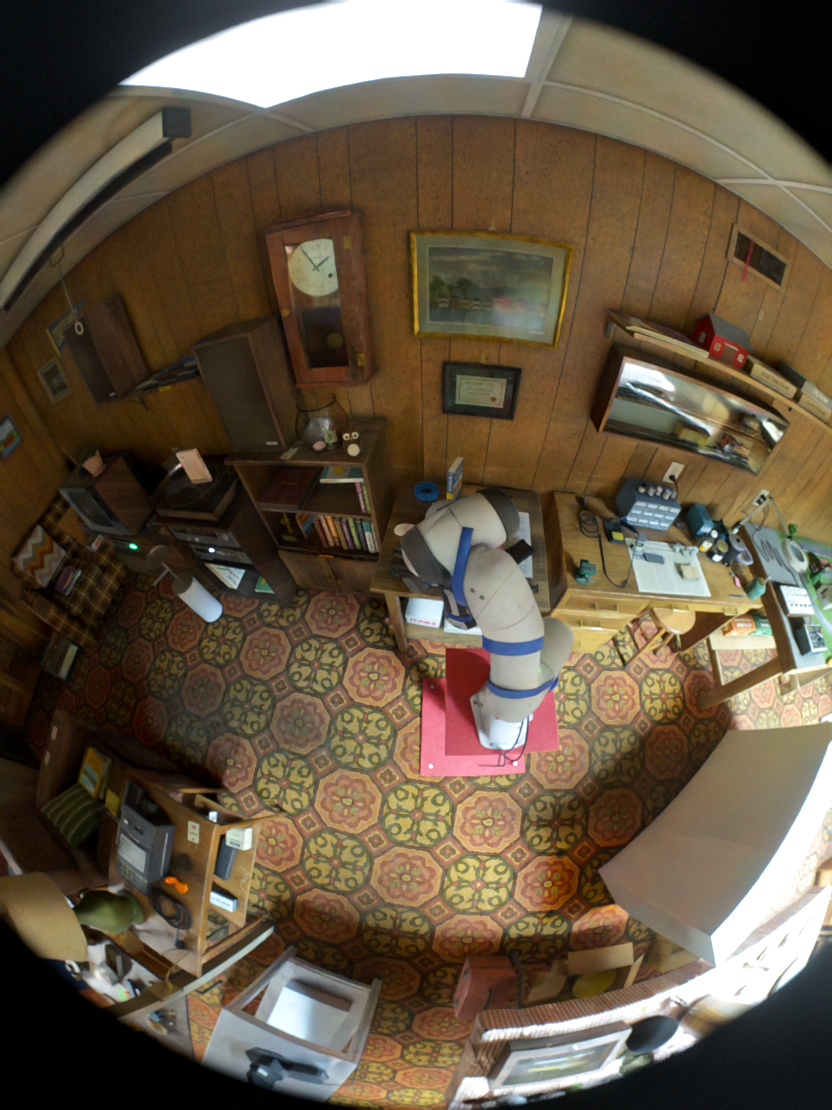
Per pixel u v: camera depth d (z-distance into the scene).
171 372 0.948
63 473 1.643
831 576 1.009
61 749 0.722
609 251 0.608
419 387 1.139
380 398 1.198
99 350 0.756
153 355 1.025
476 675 0.950
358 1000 0.463
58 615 1.262
